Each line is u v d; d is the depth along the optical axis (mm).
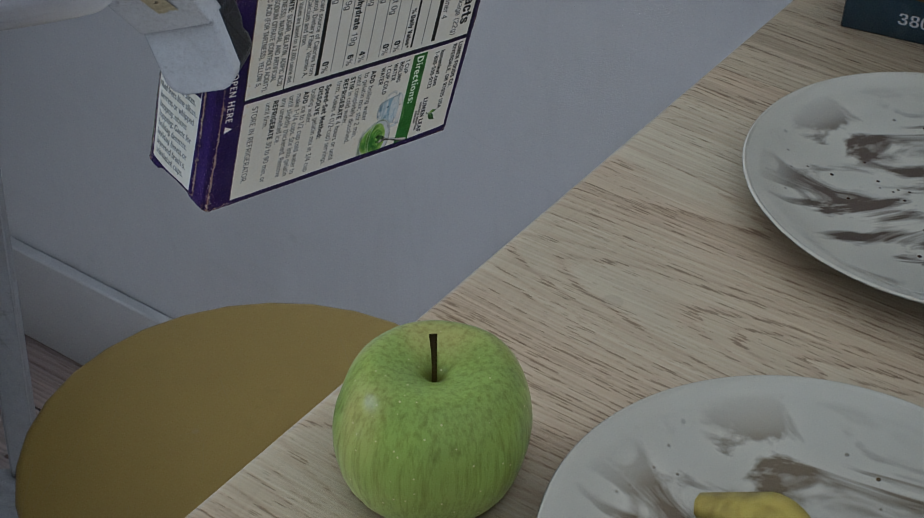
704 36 1154
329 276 1511
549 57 1242
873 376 692
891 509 621
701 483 625
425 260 1427
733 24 1136
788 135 815
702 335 708
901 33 923
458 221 1381
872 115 840
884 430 644
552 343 699
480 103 1304
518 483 631
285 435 646
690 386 651
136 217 1637
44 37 1582
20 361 1379
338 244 1483
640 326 711
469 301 719
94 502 1020
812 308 727
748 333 711
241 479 626
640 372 687
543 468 638
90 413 1083
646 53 1189
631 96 1215
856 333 714
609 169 807
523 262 743
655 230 768
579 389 676
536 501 624
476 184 1349
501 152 1316
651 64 1191
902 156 818
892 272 735
